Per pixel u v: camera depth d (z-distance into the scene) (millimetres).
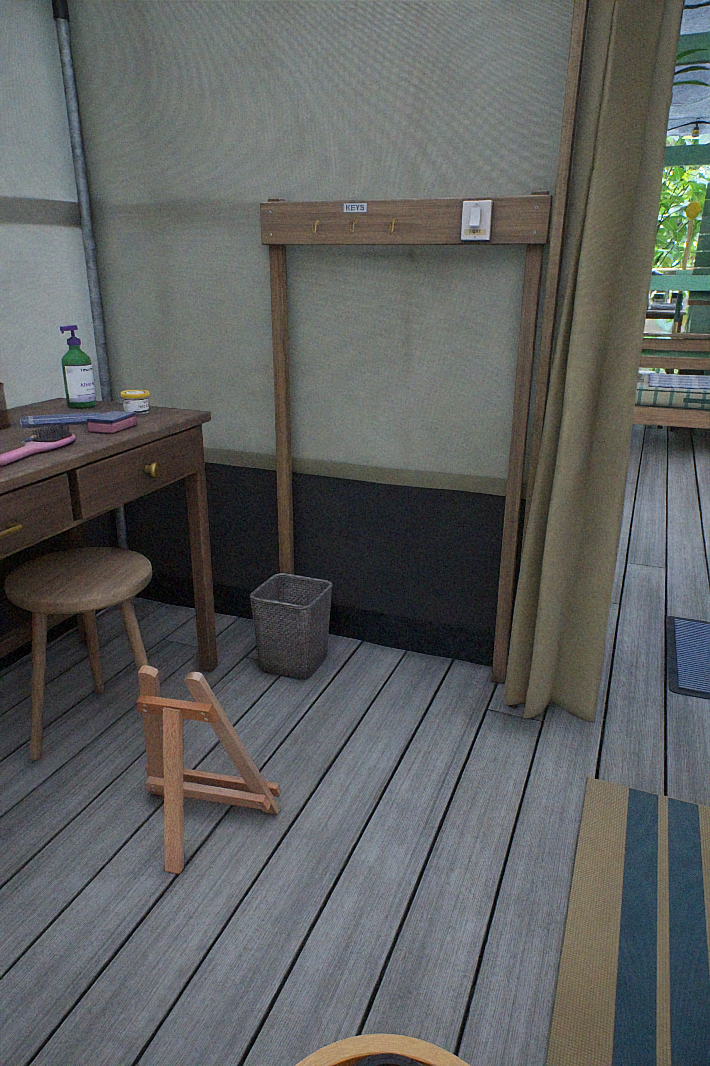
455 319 1888
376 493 2109
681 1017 1186
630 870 1460
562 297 1627
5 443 1576
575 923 1345
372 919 1355
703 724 1926
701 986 1235
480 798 1655
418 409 1991
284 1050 1137
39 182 2012
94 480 1551
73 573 1711
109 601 1626
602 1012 1191
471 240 1729
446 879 1441
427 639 2221
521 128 1688
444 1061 766
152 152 2043
